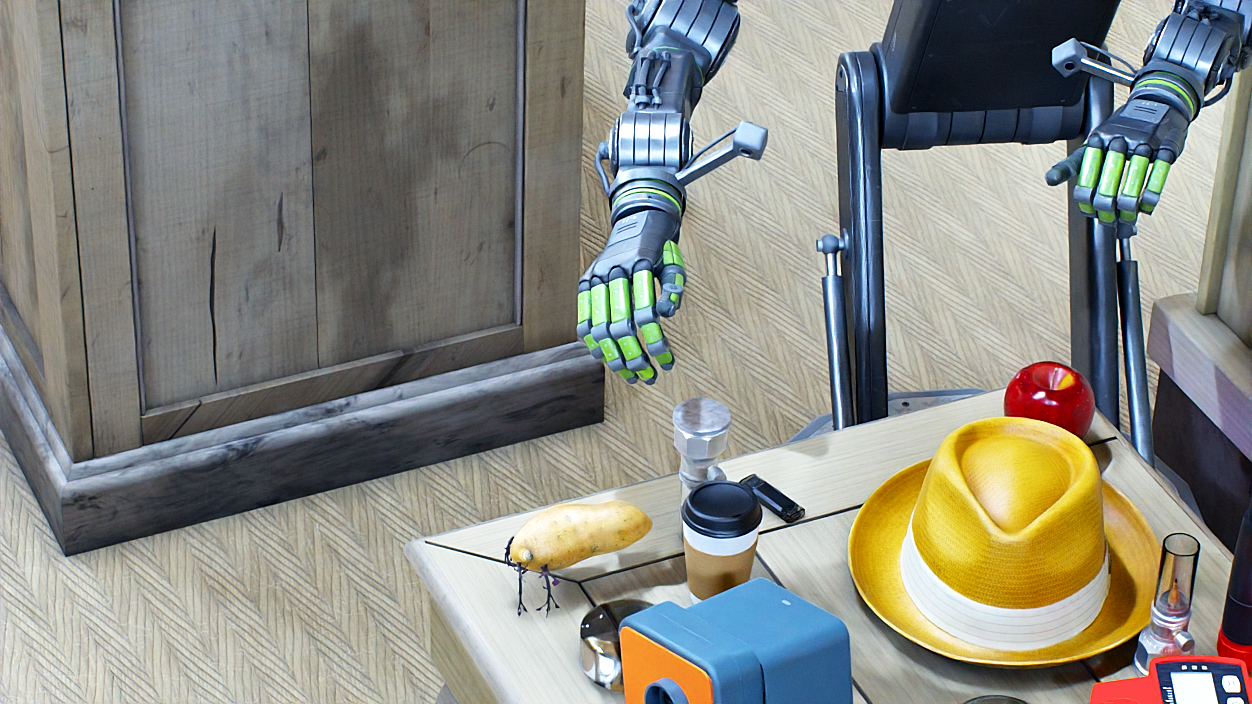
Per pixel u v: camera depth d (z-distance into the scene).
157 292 4.094
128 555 4.212
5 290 4.377
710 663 2.668
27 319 4.294
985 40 3.613
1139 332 3.820
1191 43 3.156
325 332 4.230
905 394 4.090
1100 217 3.067
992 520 2.843
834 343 3.784
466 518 4.283
